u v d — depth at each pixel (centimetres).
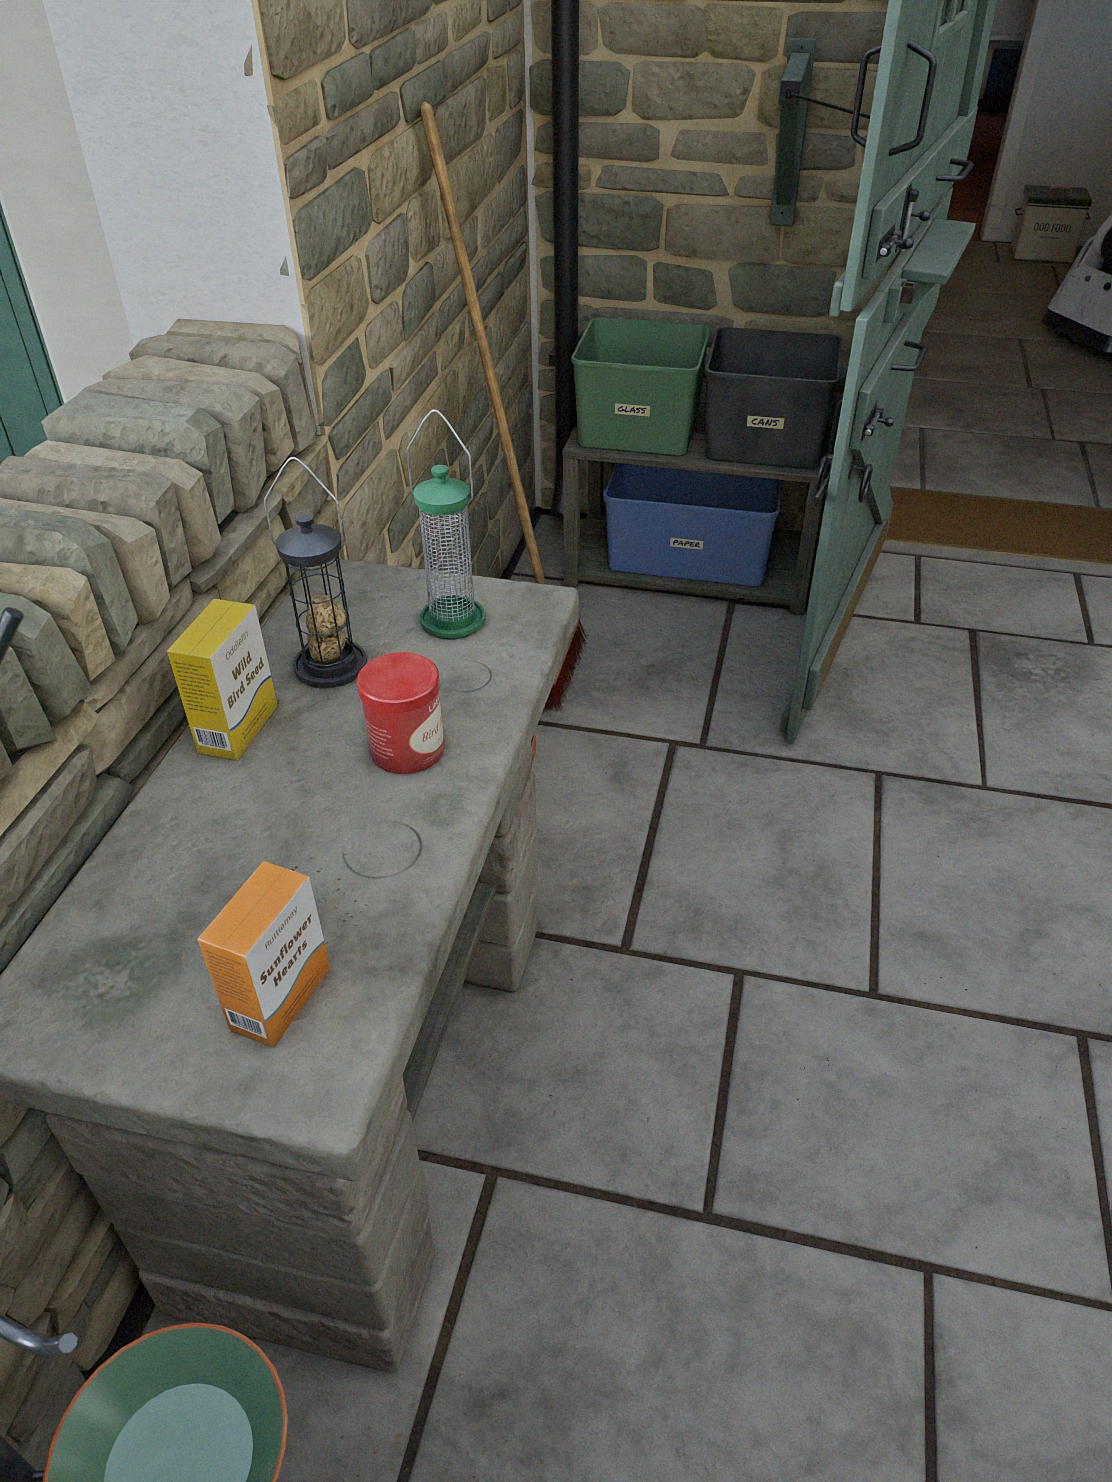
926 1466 153.0
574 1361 162.9
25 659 124.5
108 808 141.0
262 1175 126.7
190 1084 110.0
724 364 296.8
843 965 216.6
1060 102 506.6
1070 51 493.6
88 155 168.5
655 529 302.2
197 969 120.6
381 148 195.5
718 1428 156.2
